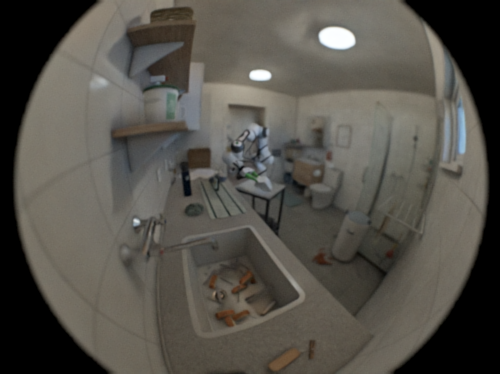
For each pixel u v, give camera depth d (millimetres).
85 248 118
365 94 1759
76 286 55
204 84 2478
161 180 921
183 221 820
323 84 2136
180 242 649
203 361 165
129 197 372
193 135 2263
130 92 333
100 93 163
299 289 434
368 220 1262
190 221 828
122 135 272
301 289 433
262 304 552
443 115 304
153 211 632
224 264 760
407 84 837
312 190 2649
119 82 237
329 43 827
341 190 2672
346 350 154
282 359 172
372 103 1693
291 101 3402
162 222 419
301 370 133
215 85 2575
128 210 350
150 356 97
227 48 1227
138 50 248
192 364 145
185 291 403
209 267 756
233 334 273
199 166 1971
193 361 156
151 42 249
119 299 152
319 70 1596
